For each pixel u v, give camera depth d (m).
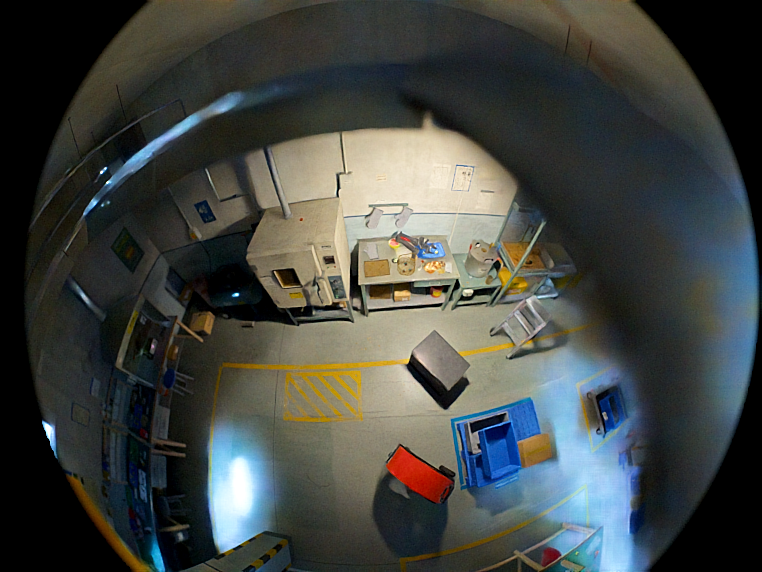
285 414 2.228
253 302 2.748
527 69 0.088
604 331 0.066
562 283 0.096
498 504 1.602
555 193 0.080
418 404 2.379
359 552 1.313
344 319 3.019
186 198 1.732
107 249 1.085
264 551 0.889
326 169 1.940
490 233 2.853
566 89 0.066
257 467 1.791
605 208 0.053
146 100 0.606
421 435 2.167
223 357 2.562
